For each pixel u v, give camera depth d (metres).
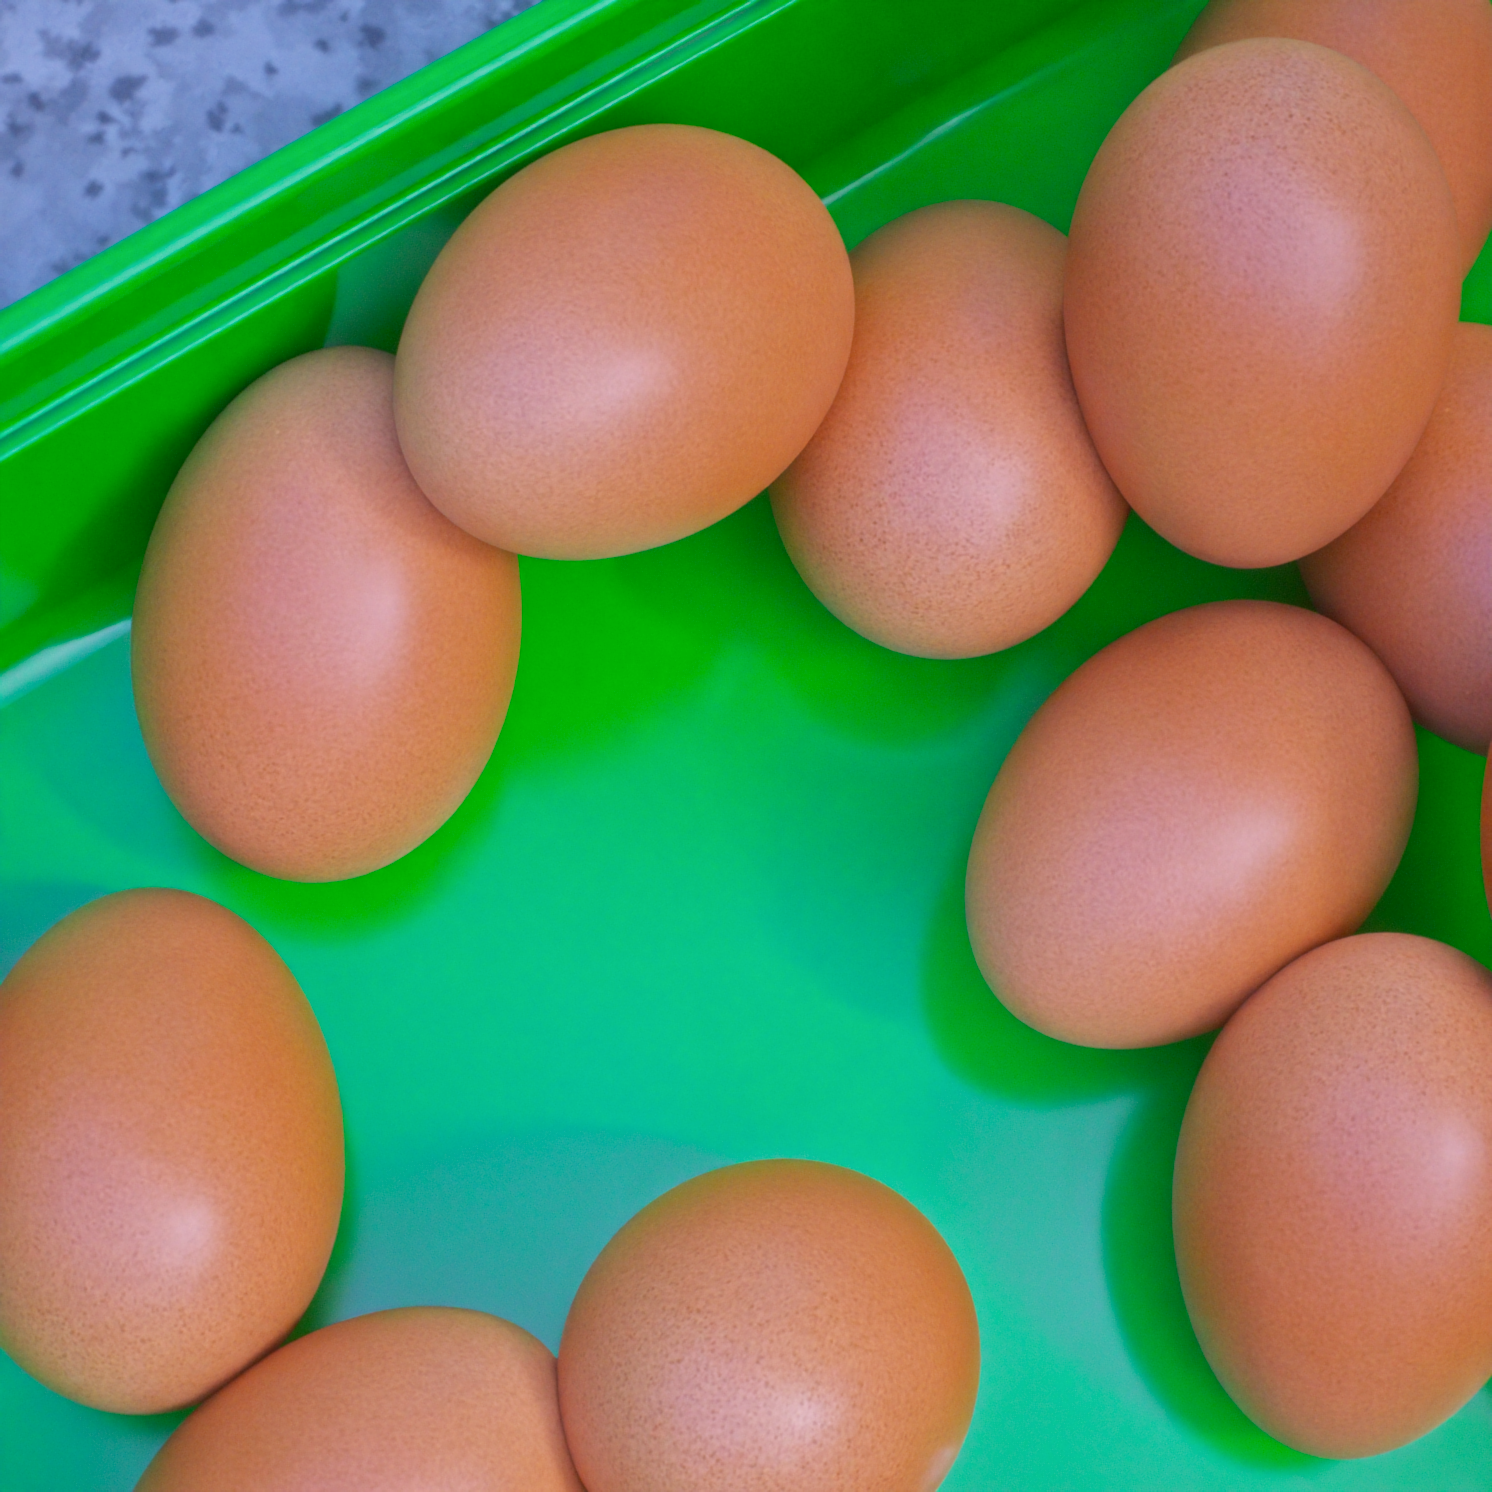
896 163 0.425
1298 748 0.367
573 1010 0.395
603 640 0.407
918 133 0.426
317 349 0.384
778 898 0.401
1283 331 0.351
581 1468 0.345
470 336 0.347
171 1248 0.344
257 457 0.365
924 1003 0.399
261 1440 0.342
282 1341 0.360
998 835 0.373
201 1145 0.347
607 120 0.379
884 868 0.402
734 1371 0.333
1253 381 0.354
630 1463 0.337
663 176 0.355
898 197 0.424
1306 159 0.349
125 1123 0.346
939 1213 0.392
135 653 0.374
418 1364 0.345
